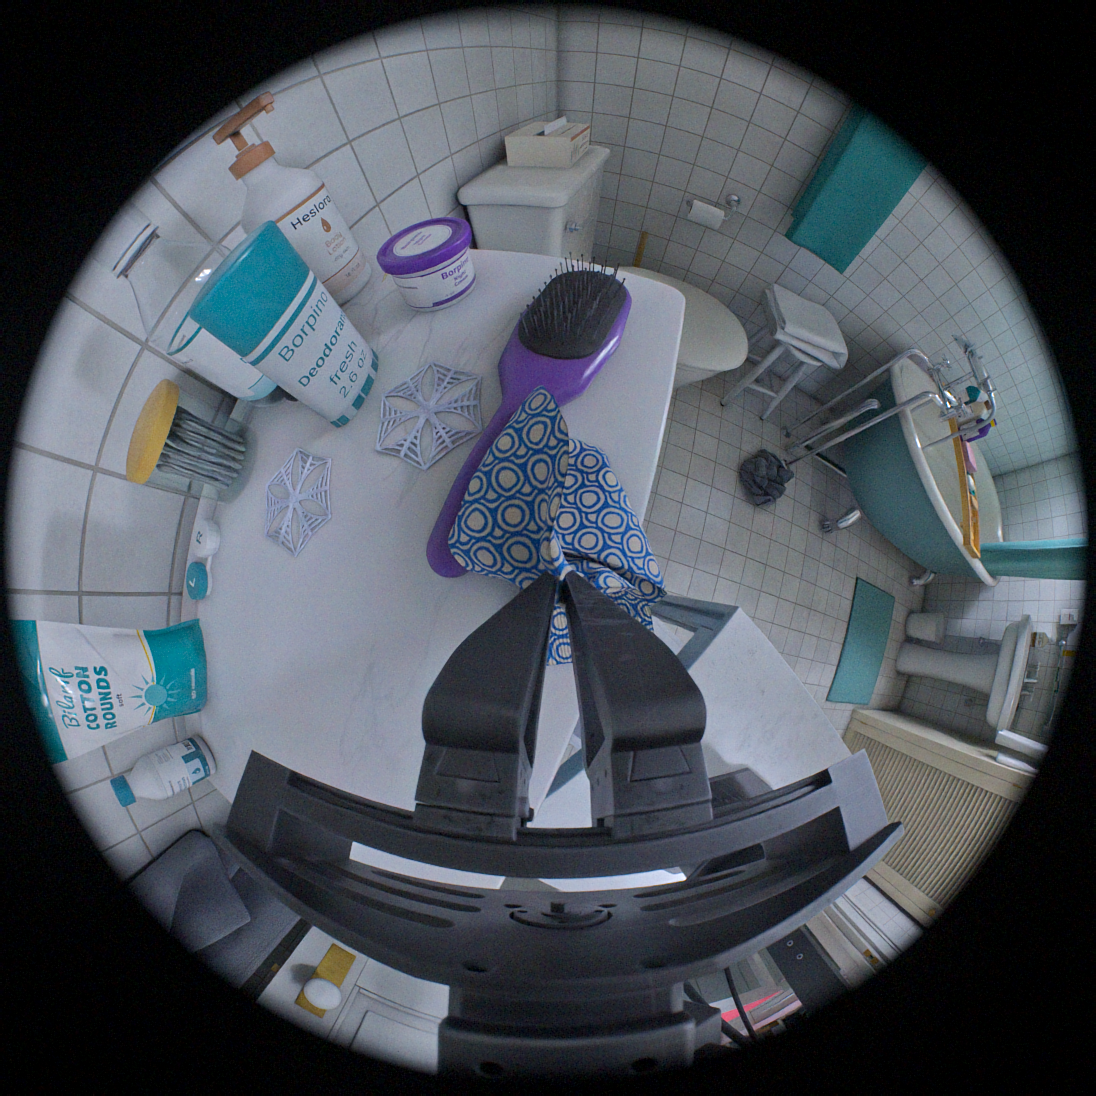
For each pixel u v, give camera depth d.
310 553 0.158
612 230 0.722
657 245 0.728
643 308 0.172
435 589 0.155
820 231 0.320
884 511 0.683
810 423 1.059
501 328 0.171
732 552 1.007
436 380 0.166
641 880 0.269
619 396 0.165
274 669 0.151
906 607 0.953
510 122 0.231
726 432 1.054
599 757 0.058
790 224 0.403
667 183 0.465
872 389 0.778
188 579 0.143
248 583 0.157
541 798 0.143
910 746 0.489
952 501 0.706
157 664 0.097
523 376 0.148
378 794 0.142
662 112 0.218
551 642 0.148
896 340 0.493
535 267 0.178
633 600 0.141
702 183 0.418
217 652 0.152
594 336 0.139
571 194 0.291
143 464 0.073
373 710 0.148
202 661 0.145
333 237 0.118
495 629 0.074
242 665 0.151
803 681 0.946
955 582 0.716
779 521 1.016
